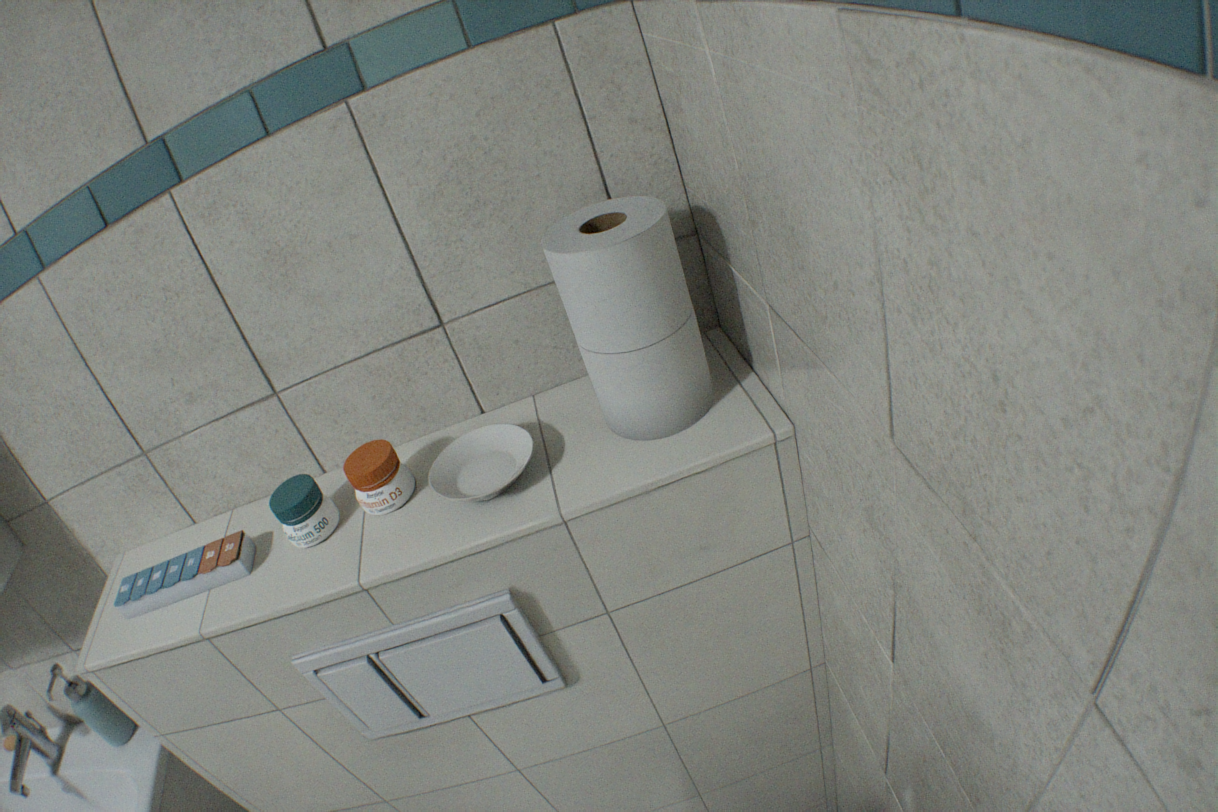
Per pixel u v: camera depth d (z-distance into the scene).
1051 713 0.281
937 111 0.233
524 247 0.703
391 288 0.695
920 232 0.286
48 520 0.730
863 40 0.261
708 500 0.657
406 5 0.554
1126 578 0.204
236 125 0.571
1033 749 0.307
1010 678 0.323
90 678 0.628
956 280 0.271
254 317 0.674
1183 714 0.174
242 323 0.674
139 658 0.625
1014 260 0.224
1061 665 0.264
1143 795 0.201
